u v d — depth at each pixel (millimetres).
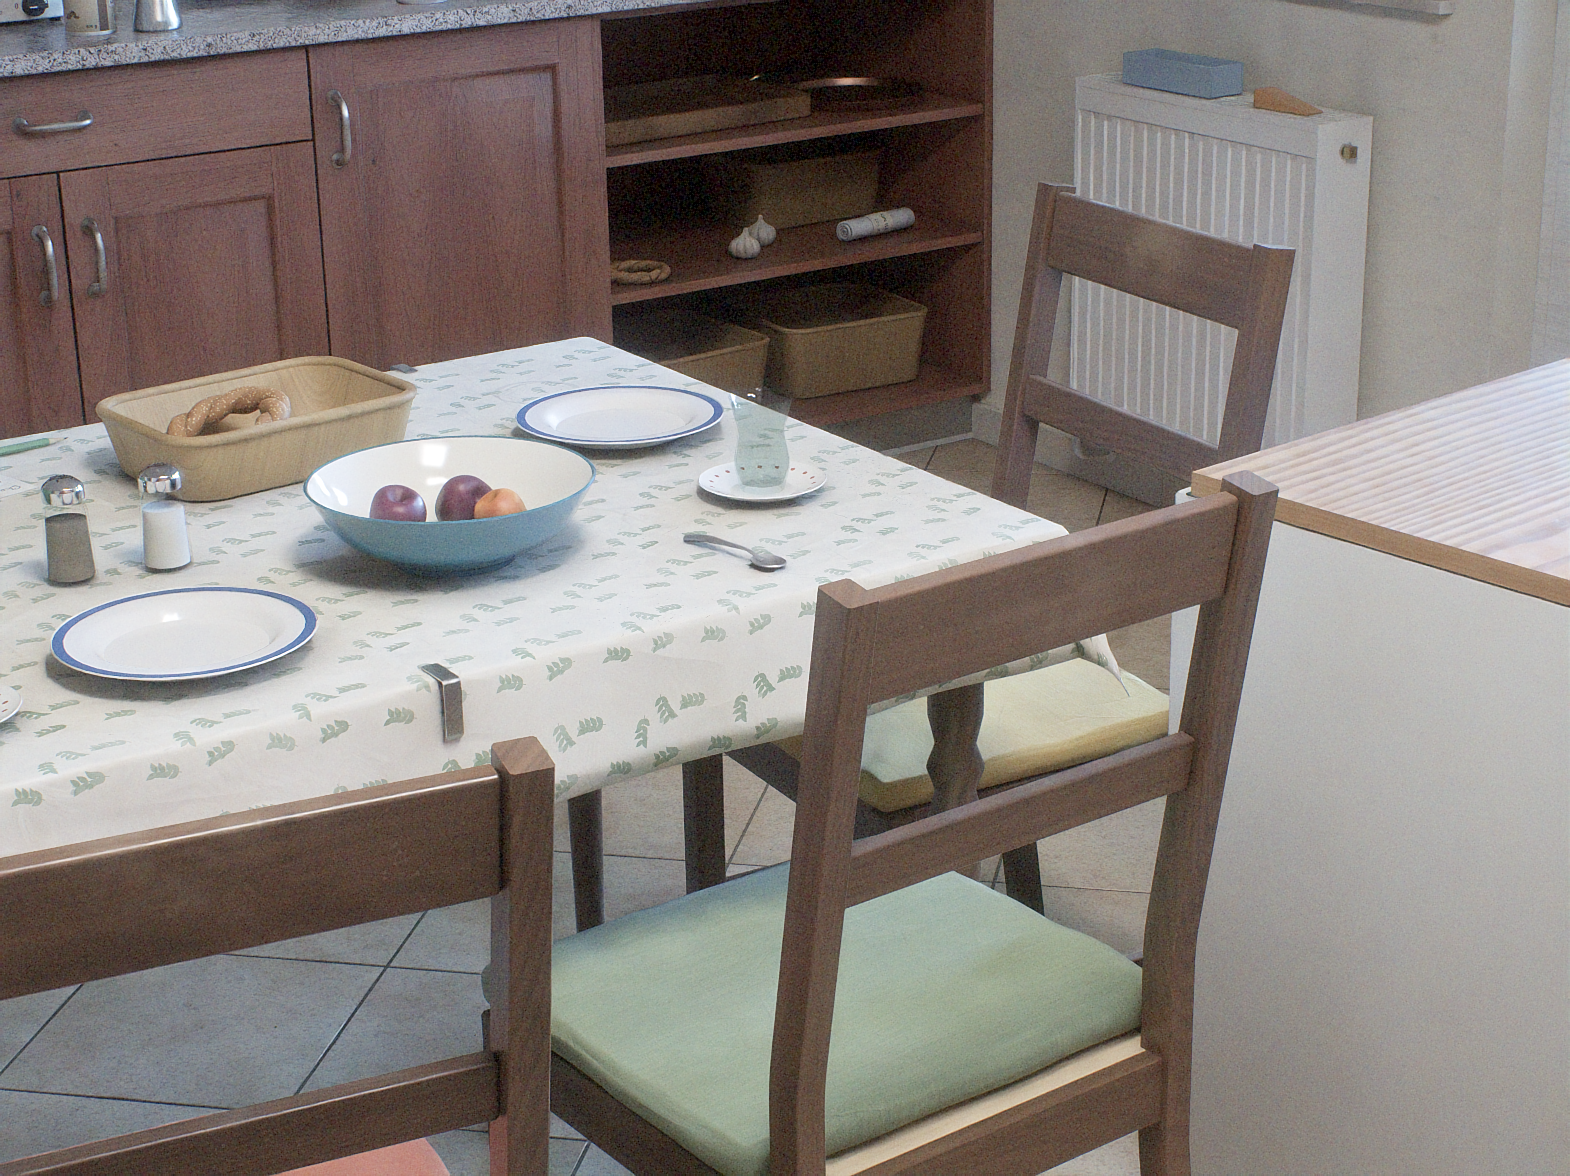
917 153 5109
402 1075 1572
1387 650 2224
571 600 2165
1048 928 2251
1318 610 2271
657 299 5281
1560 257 3999
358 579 2220
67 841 1876
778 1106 1911
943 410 5113
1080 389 4664
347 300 4297
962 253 5056
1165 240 2742
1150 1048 2136
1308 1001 2384
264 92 4128
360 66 4203
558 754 2076
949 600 1782
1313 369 4197
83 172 4007
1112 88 4433
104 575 2241
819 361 4980
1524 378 2599
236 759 1932
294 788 1960
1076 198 2869
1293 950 2384
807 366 4972
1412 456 2374
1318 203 4108
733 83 4992
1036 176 4866
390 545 2161
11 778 1856
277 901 1467
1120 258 2805
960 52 4940
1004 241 4981
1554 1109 2201
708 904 2309
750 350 4856
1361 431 2447
